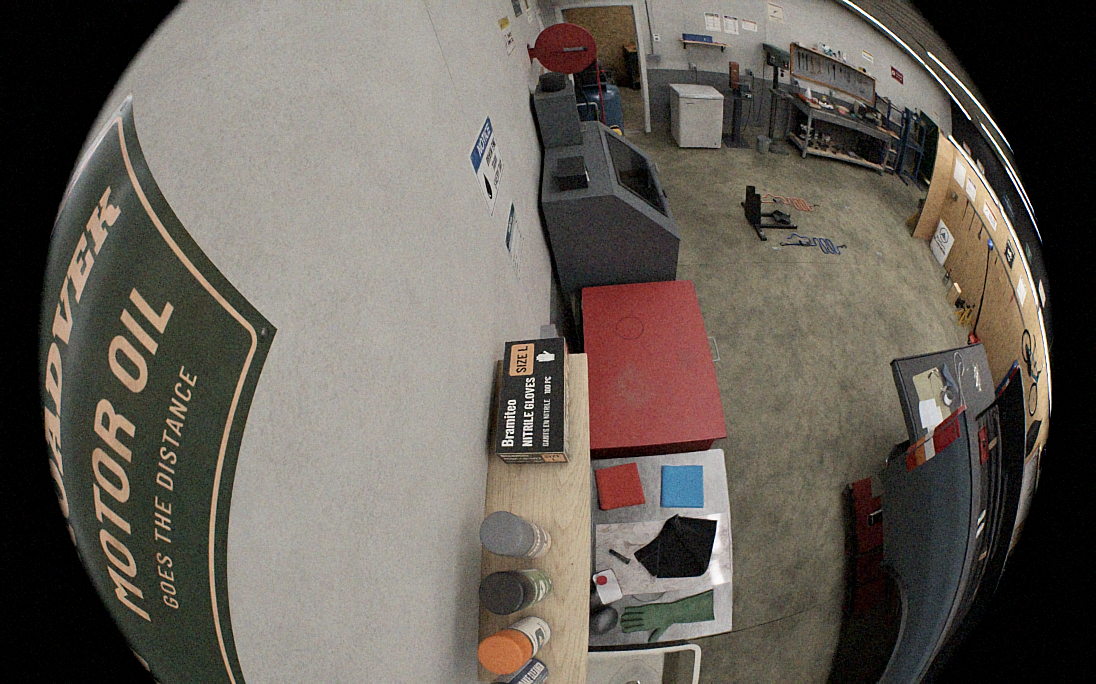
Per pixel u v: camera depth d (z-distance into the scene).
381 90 0.360
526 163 1.355
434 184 0.542
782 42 2.595
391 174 0.412
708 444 1.424
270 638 0.145
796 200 3.233
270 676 0.116
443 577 0.458
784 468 1.954
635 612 1.043
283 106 0.204
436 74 0.519
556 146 1.726
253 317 0.211
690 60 3.330
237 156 0.169
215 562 0.129
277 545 0.199
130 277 0.087
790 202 3.226
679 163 3.860
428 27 0.455
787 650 1.268
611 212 1.489
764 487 1.930
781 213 3.059
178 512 0.112
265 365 0.224
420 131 0.483
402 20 0.364
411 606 0.360
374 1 0.274
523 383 0.709
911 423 1.076
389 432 0.394
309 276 0.278
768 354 2.397
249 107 0.162
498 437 0.659
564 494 0.649
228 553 0.146
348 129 0.310
